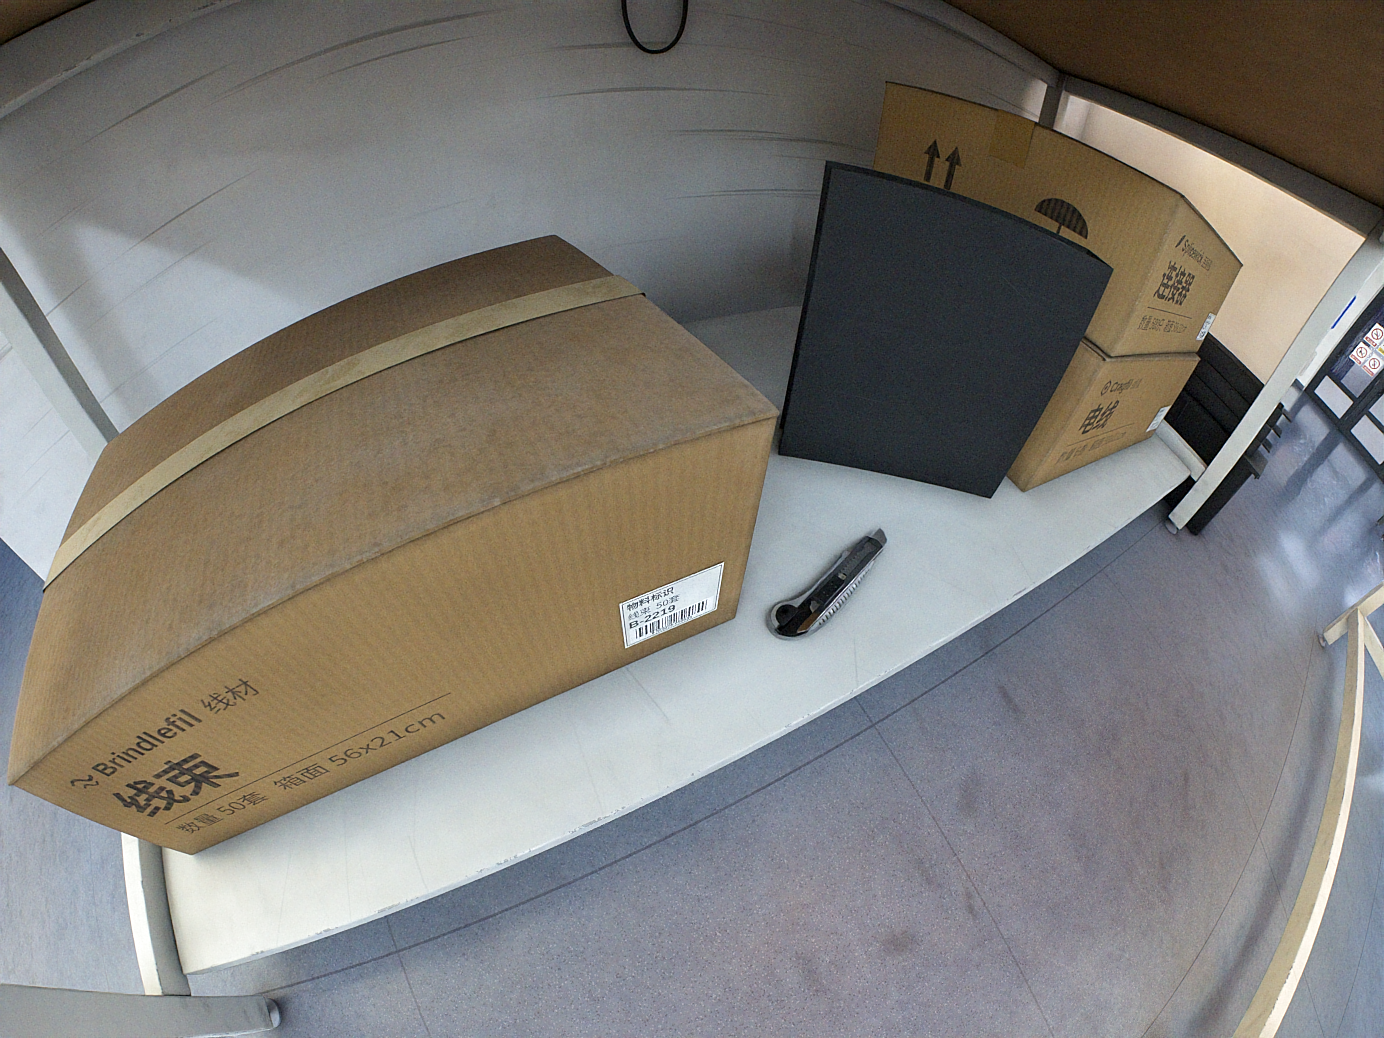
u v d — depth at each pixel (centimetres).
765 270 72.7
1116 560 66.6
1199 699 53.4
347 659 25.0
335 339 32.4
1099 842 45.2
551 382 26.5
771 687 40.6
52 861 39.1
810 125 49.8
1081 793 48.3
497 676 33.6
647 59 35.7
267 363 32.1
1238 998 29.3
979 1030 36.8
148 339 34.8
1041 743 51.8
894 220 29.4
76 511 25.2
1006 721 53.3
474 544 23.3
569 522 25.2
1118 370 37.4
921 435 47.5
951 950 41.4
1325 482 113.6
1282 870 36.8
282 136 26.1
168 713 20.1
